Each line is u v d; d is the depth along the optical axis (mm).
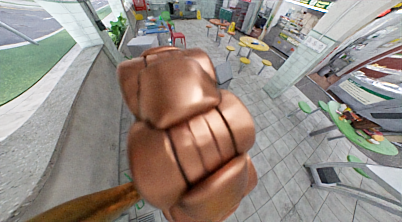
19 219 362
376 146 894
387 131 1882
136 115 72
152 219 902
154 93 56
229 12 5122
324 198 1081
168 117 52
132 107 68
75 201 79
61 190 507
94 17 1166
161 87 57
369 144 900
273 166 1346
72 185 573
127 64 70
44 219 60
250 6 4044
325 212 991
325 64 3195
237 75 2626
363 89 1962
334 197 1090
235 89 2276
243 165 60
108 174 955
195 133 56
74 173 617
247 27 4975
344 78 2243
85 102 935
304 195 1110
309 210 1003
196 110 57
